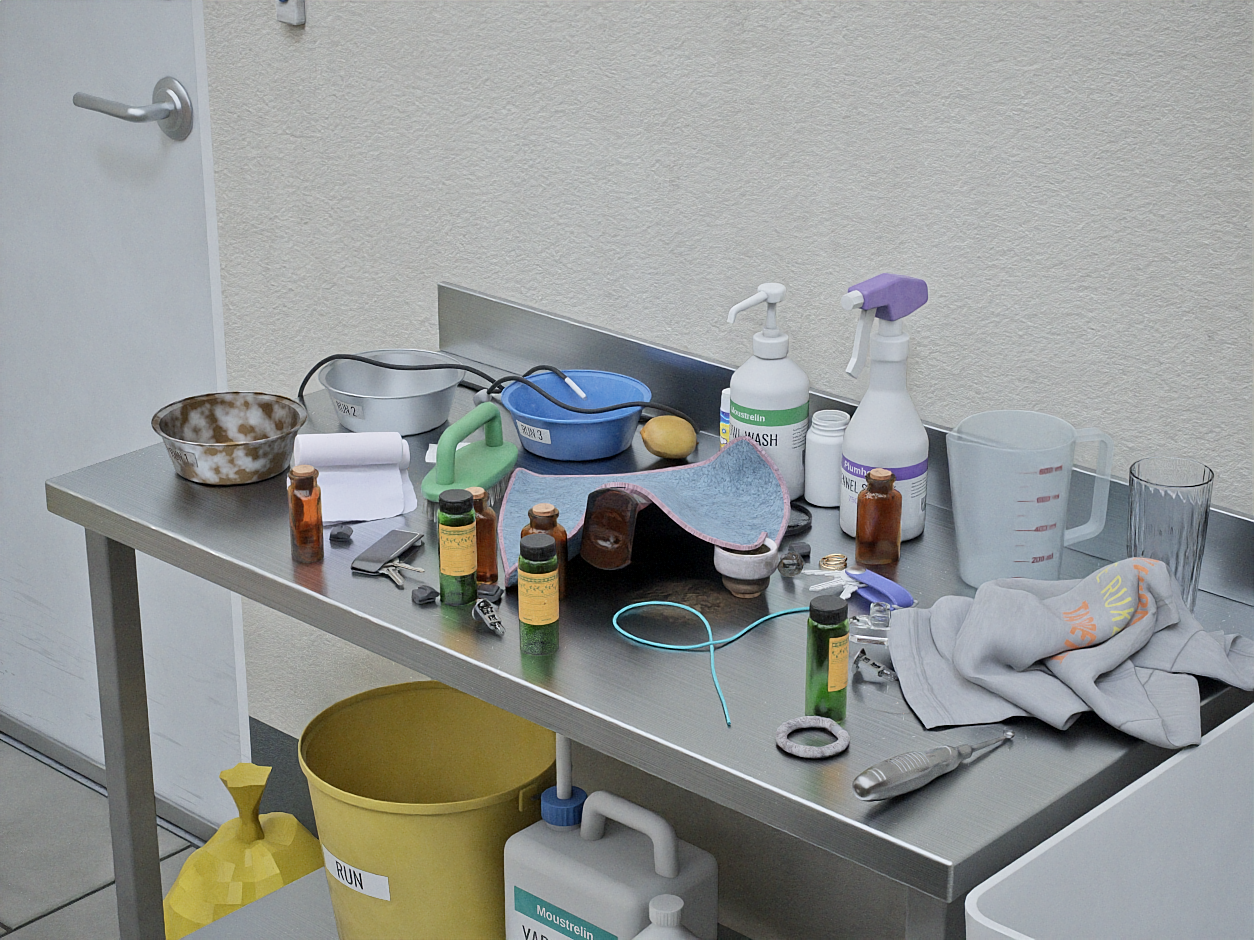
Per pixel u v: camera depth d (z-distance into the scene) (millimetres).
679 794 2799
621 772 2856
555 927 2472
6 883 3423
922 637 2109
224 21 2970
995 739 1957
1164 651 2069
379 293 2914
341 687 3179
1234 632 2152
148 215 3202
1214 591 2224
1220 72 2093
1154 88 2140
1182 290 2176
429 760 2779
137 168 3191
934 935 1861
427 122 2777
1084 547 2308
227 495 2443
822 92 2386
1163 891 1960
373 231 2891
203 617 3370
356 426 2592
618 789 2867
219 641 3359
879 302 2248
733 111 2468
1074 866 1848
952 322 2355
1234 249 2130
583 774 2902
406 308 2889
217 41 2990
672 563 2289
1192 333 2181
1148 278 2196
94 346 3368
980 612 2052
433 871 2547
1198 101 2114
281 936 2740
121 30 3133
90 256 3316
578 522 2213
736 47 2443
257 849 3017
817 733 1979
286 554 2309
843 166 2393
